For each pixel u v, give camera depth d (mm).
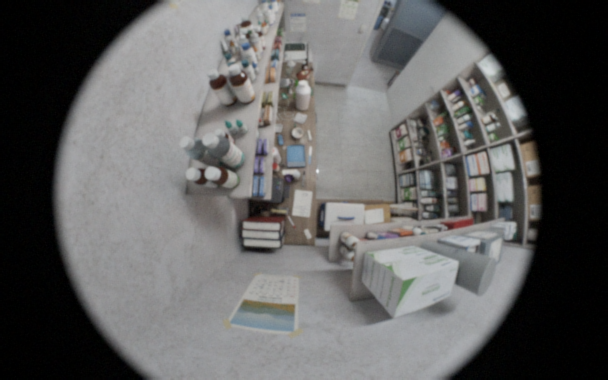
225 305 332
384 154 2010
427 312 236
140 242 207
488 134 526
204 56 321
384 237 573
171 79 234
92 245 91
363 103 2088
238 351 180
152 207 252
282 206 1051
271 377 127
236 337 219
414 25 966
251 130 392
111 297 95
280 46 726
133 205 198
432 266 223
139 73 136
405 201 1832
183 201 370
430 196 1372
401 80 1588
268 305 361
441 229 676
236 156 323
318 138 2027
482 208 620
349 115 2063
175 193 335
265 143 653
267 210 1049
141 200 220
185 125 343
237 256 751
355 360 158
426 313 234
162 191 286
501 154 418
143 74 147
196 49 269
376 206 1165
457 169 1040
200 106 394
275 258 767
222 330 232
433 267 217
